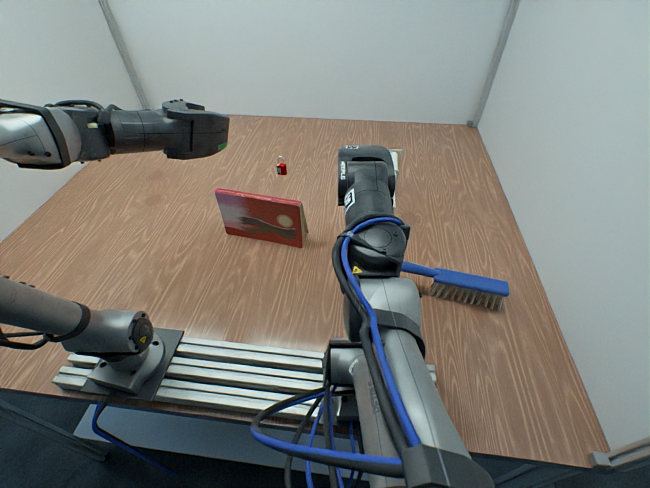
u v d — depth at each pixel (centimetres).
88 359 61.9
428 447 16.5
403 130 127.3
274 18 112.1
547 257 74.7
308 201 98.2
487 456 54.2
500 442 54.1
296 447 21.4
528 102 89.1
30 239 88.8
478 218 91.9
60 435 107.6
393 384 20.2
